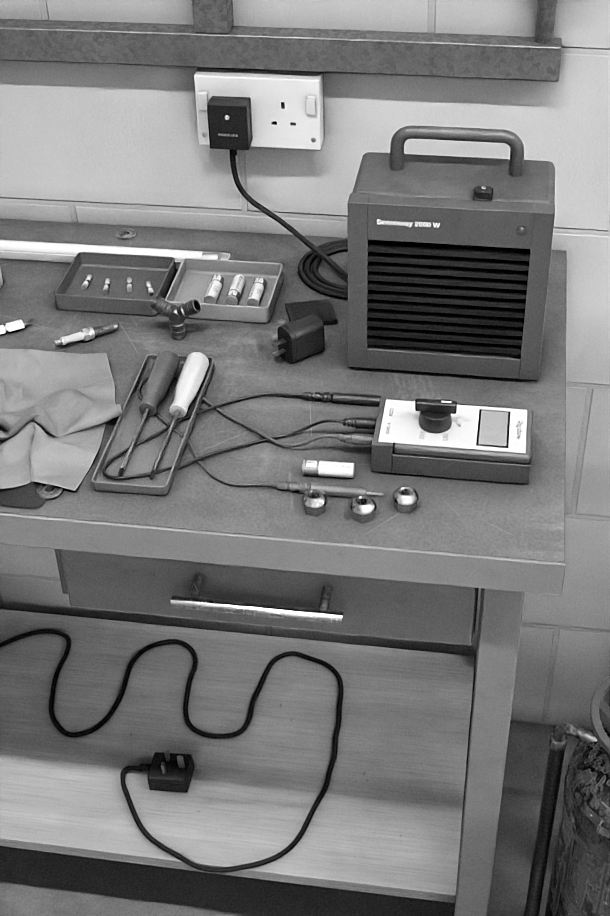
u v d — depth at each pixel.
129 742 1.887
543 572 1.177
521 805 2.024
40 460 1.284
